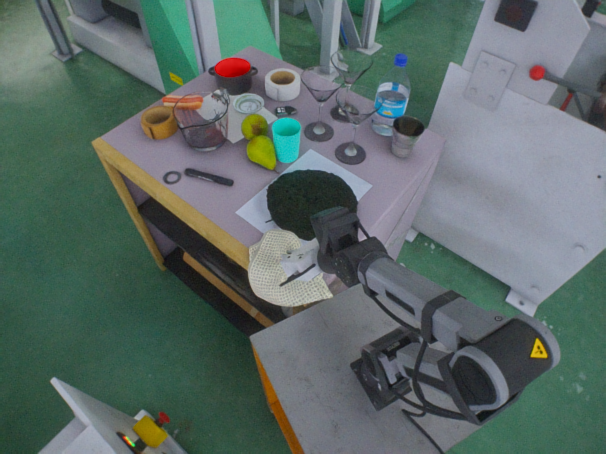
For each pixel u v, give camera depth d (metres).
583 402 1.400
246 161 1.064
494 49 1.093
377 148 1.102
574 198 1.220
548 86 1.059
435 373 0.470
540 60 1.029
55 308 1.601
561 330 1.574
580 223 1.260
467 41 2.931
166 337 1.543
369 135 1.134
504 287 1.693
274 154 1.030
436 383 0.471
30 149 2.166
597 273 1.737
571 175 1.179
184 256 1.592
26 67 2.671
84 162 2.106
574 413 1.377
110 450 0.693
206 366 1.479
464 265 1.758
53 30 2.574
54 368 1.453
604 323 1.590
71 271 1.707
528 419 1.370
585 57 1.616
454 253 1.795
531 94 1.106
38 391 1.399
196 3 1.452
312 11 2.466
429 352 0.522
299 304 0.813
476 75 1.173
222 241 0.911
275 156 1.074
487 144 1.311
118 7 2.456
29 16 3.148
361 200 0.990
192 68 1.959
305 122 1.163
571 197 1.225
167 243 1.631
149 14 1.886
